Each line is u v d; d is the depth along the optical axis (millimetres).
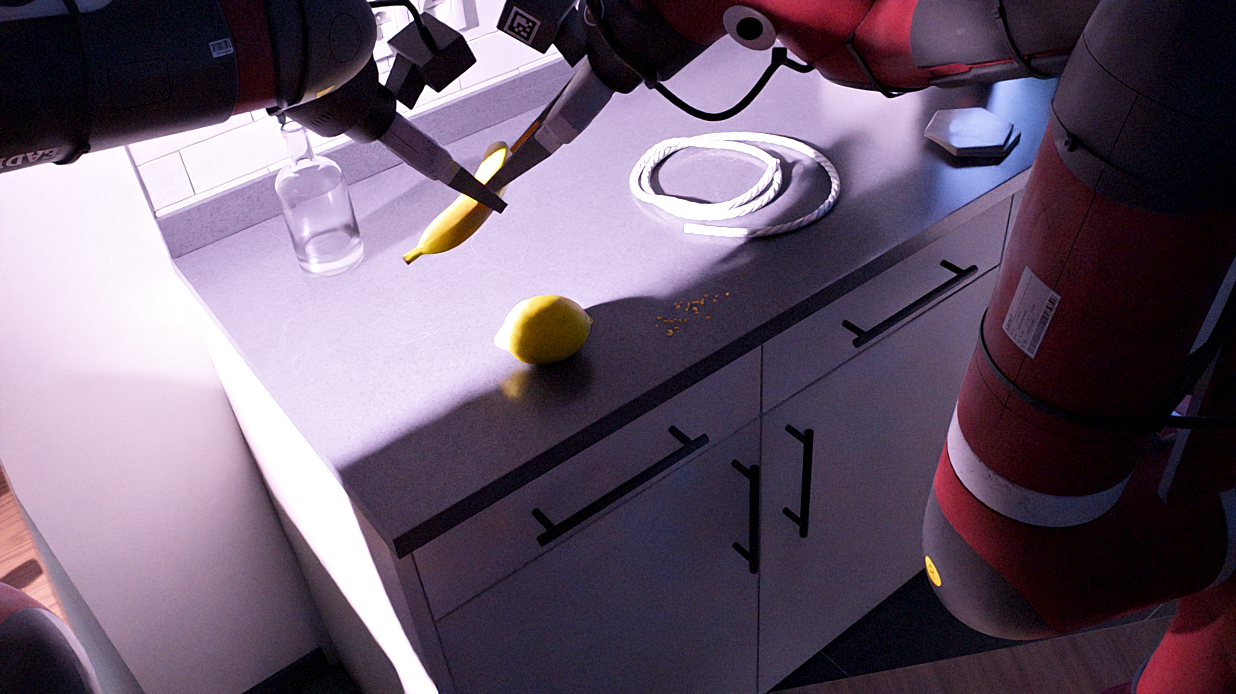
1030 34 666
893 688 1008
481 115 1569
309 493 1299
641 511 1265
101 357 1396
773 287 1239
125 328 1398
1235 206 443
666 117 1571
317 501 1274
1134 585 688
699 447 1196
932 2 744
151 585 1624
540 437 1078
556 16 861
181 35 607
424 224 1397
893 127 1502
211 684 1802
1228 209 444
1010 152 1429
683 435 1204
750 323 1192
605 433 1109
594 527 1221
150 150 1301
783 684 1870
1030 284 528
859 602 1806
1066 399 543
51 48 556
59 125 569
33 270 1287
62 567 1499
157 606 1651
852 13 798
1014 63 701
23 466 1400
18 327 1309
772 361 1284
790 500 1480
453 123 1545
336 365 1189
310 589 1821
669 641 1460
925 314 1463
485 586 1149
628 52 833
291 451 1263
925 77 777
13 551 1170
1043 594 666
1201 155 434
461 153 1534
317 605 1848
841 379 1406
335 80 714
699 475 1305
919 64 765
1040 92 1550
